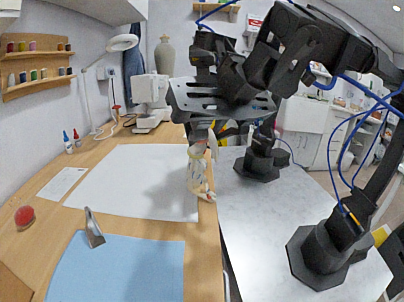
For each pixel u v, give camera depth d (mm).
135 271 211
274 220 409
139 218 317
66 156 578
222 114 153
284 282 243
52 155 553
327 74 1412
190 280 203
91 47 711
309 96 1699
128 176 455
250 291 241
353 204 209
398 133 125
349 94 1625
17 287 101
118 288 179
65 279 166
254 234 375
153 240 269
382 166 161
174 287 191
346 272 199
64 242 235
